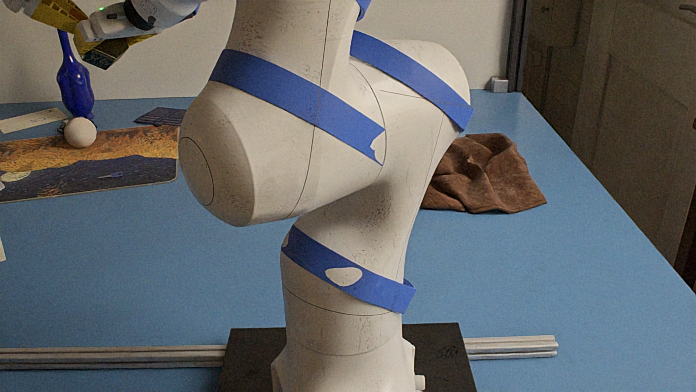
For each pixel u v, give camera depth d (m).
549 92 3.161
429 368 0.677
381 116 0.416
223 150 0.364
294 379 0.532
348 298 0.474
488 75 1.638
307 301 0.485
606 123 2.072
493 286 0.853
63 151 1.326
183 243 0.976
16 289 0.871
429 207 1.050
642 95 1.792
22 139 1.406
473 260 0.913
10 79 1.622
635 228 0.983
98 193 1.144
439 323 0.746
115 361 0.720
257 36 0.377
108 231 1.015
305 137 0.378
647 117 1.762
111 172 1.220
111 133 1.416
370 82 0.418
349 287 0.469
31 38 1.569
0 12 1.534
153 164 1.250
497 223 1.009
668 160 1.640
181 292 0.858
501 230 0.989
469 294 0.838
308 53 0.371
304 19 0.369
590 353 0.726
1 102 1.654
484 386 0.684
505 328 0.773
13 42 1.573
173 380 0.704
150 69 1.616
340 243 0.479
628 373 0.694
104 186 1.163
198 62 1.609
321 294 0.475
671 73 1.607
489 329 0.772
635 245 0.937
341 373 0.510
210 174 0.372
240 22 0.390
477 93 1.622
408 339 0.721
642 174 1.799
